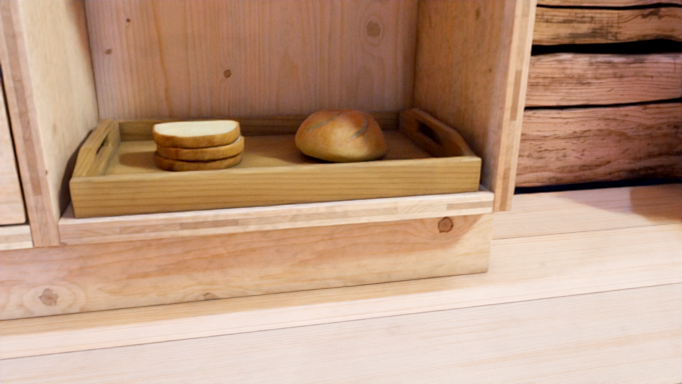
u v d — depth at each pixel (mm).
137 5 623
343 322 507
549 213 757
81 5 598
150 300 525
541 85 776
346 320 510
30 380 427
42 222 450
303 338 483
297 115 688
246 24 655
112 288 513
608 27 777
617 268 611
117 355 458
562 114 798
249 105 687
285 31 667
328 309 527
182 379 431
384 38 696
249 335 486
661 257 638
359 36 688
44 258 490
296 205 498
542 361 458
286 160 593
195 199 478
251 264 535
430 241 569
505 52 498
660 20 789
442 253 577
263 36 664
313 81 694
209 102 675
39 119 426
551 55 777
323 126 568
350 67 698
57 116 477
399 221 554
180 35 643
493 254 639
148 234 472
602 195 825
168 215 473
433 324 506
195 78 663
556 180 840
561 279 587
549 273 599
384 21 689
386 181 512
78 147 545
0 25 398
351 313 521
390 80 715
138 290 519
